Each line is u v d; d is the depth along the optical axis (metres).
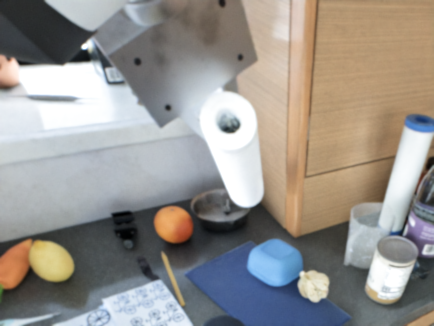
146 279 0.667
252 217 0.831
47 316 0.585
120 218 0.732
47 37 0.165
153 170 0.764
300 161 0.660
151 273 0.669
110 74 0.784
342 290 0.703
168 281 0.670
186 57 0.331
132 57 0.303
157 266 0.692
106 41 0.291
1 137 0.599
